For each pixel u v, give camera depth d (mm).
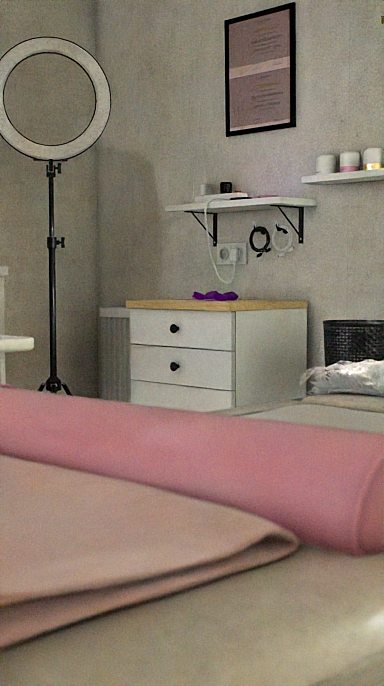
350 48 3142
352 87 3144
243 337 3082
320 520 717
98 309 4158
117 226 4037
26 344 1333
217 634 546
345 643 575
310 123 3276
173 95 3752
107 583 568
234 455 797
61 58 3957
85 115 4060
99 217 4120
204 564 643
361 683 591
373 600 613
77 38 4010
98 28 4058
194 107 3673
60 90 3961
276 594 614
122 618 570
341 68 3172
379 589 628
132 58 3914
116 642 533
